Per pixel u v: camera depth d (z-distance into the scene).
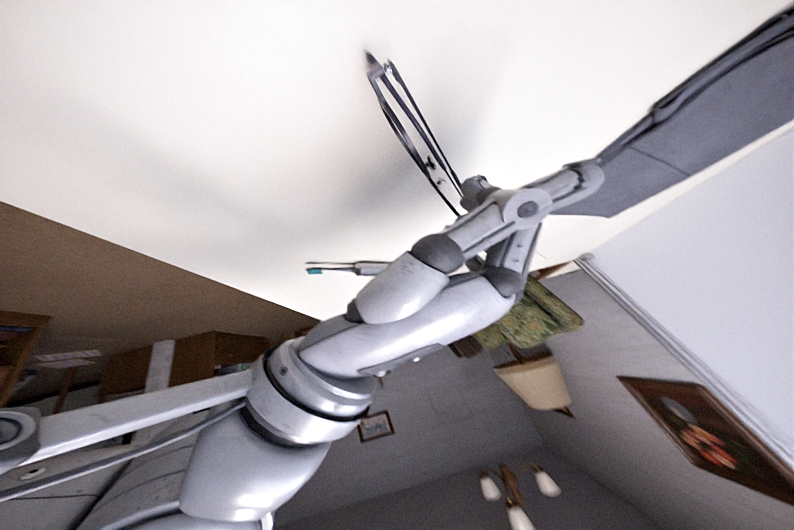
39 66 0.076
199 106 0.097
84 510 0.087
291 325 2.831
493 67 0.112
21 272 0.972
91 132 0.096
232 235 0.175
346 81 0.102
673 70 0.138
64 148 0.099
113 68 0.081
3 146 0.093
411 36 0.093
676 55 0.130
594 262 0.513
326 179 0.148
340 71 0.098
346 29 0.087
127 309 1.477
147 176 0.118
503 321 0.849
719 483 0.910
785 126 0.229
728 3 0.111
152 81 0.086
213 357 2.119
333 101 0.108
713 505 0.974
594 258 0.508
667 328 0.427
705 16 0.114
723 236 0.311
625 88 0.141
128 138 0.101
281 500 0.085
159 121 0.098
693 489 1.033
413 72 0.105
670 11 0.108
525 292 0.925
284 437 0.086
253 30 0.081
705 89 0.147
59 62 0.077
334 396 0.091
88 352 1.972
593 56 0.119
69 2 0.067
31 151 0.097
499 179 0.193
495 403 2.834
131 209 0.133
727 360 0.363
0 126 0.087
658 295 0.418
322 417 0.090
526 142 0.162
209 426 0.086
